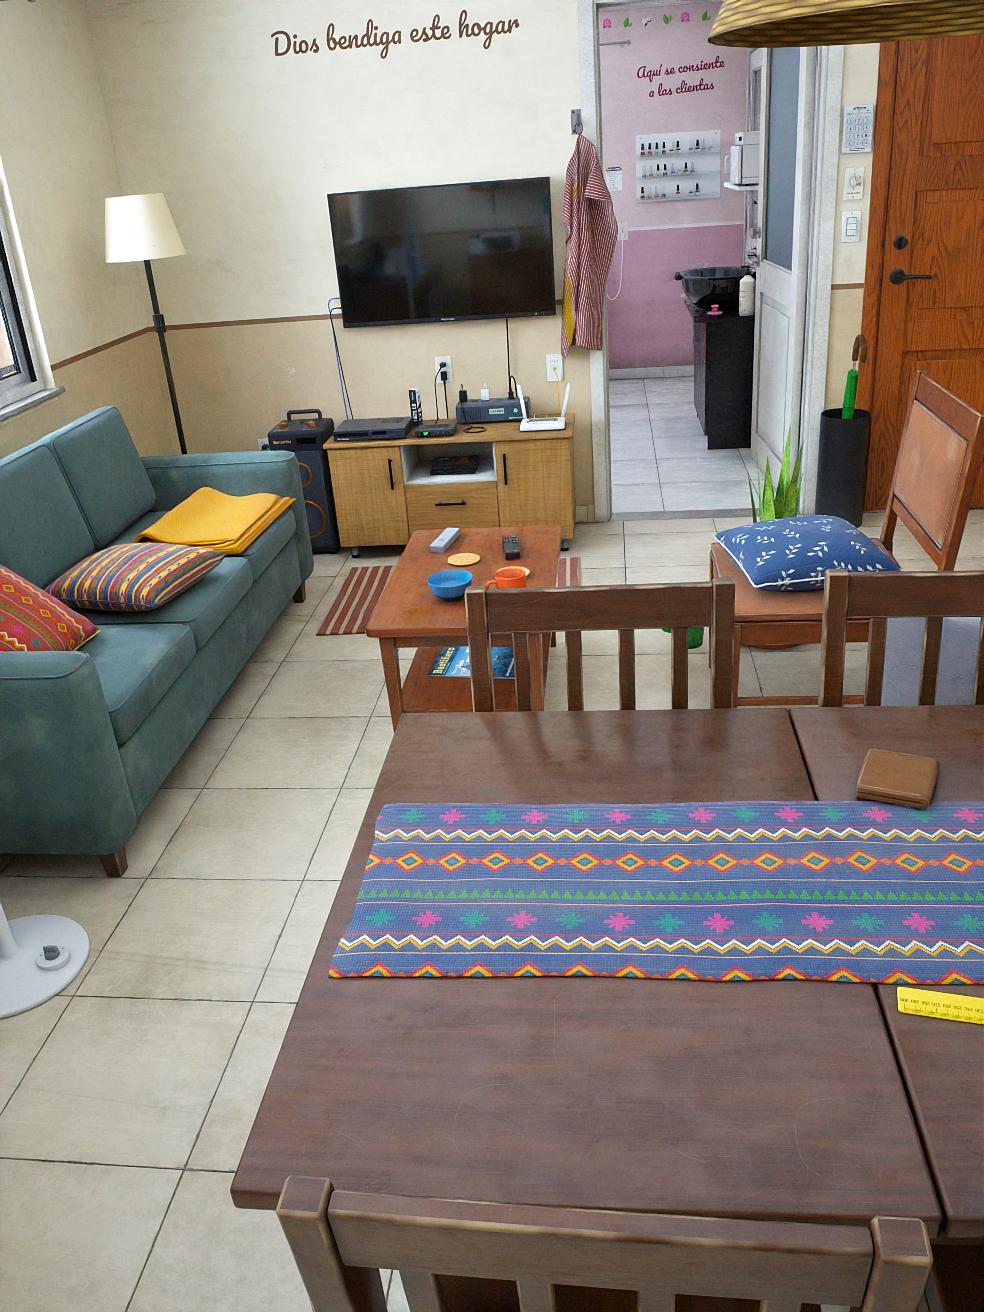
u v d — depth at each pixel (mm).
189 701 2896
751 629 2678
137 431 4397
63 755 2317
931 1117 895
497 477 4223
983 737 1446
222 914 2386
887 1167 854
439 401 4530
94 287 4038
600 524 4663
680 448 5724
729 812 1326
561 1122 922
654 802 1364
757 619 2663
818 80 3889
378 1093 966
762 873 1213
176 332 4510
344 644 3693
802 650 3388
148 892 2479
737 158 5085
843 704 2749
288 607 4044
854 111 3852
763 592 2769
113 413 3665
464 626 2731
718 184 6892
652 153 6850
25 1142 1838
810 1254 629
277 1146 919
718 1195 844
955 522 2491
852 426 4171
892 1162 858
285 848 2604
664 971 1079
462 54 3922
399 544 4397
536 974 1089
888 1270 620
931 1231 817
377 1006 1068
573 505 4350
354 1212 676
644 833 1300
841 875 1199
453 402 4525
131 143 4182
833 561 2683
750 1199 839
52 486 3195
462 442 4162
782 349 4626
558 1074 971
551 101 3964
